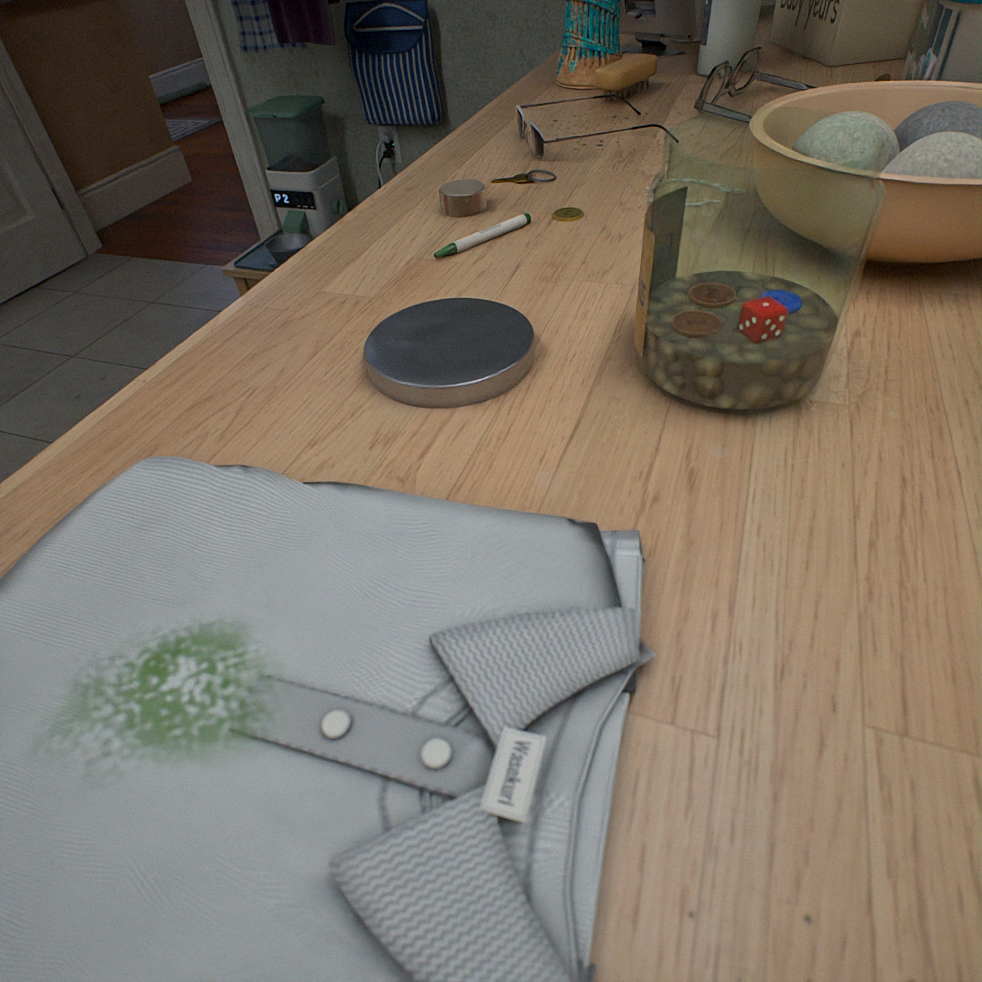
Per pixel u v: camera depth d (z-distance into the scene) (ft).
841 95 1.559
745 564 0.831
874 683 0.702
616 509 0.918
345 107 6.731
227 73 6.866
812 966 0.529
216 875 0.581
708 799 0.628
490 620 0.746
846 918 0.551
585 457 1.003
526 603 0.776
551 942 0.540
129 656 0.764
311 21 5.315
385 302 1.422
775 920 0.553
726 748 0.662
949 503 0.882
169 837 0.608
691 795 0.631
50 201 8.880
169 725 0.660
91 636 0.787
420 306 1.300
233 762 0.661
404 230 1.710
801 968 0.528
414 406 1.133
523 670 0.697
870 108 1.575
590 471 0.979
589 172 1.932
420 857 0.569
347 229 1.743
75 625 0.800
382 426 1.097
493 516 0.870
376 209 1.835
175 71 17.102
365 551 0.849
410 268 1.539
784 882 0.573
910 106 1.555
